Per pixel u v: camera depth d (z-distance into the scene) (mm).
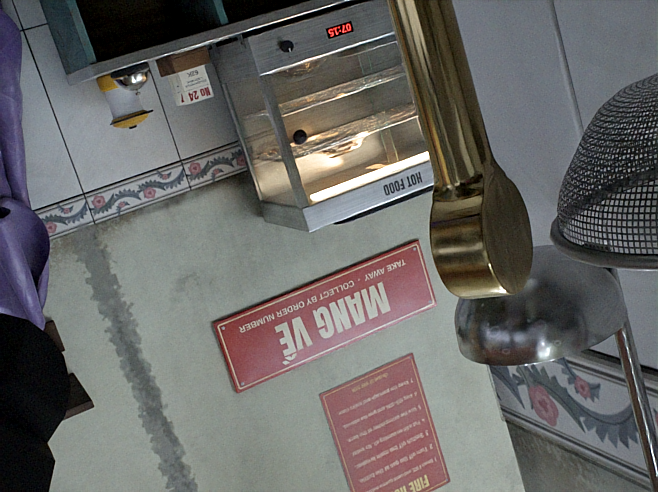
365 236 2564
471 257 147
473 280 149
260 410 2494
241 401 2471
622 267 244
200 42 1978
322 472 2586
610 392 540
